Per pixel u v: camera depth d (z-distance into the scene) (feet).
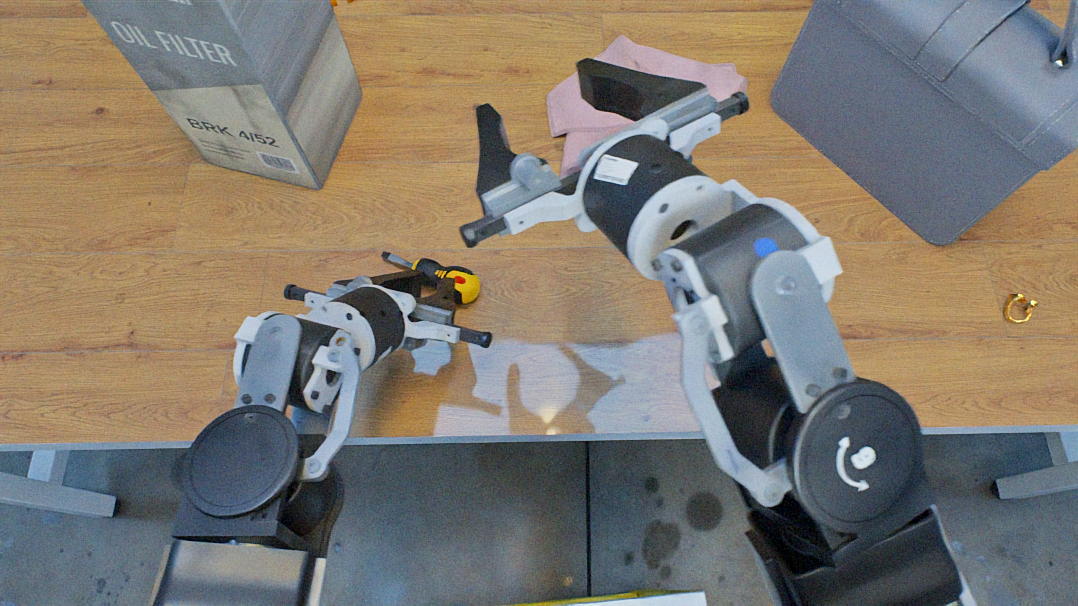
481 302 2.174
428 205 2.303
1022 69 1.728
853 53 2.032
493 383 2.076
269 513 1.190
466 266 2.220
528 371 2.091
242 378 1.423
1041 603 4.163
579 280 2.205
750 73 2.521
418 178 2.342
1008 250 2.260
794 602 1.062
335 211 2.291
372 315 1.610
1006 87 1.739
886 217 2.302
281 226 2.268
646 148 1.114
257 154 2.188
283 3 1.816
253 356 1.358
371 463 4.438
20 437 2.002
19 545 4.233
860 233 2.278
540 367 2.096
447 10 2.620
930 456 4.487
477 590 4.161
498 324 2.147
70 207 2.287
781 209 0.967
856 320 2.163
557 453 4.472
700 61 2.540
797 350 0.913
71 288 2.179
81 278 2.192
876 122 2.119
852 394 0.925
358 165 2.359
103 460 4.429
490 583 4.177
